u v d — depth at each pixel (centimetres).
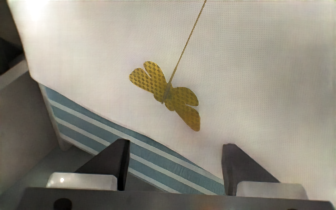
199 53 31.8
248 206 17.1
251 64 29.7
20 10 41.1
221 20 29.1
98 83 40.9
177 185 43.1
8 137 50.6
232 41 29.5
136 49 35.3
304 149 31.2
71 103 45.9
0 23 80.6
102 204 16.8
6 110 49.3
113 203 16.9
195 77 33.4
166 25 32.1
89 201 16.9
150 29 33.2
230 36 29.4
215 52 30.9
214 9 28.9
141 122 40.4
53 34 40.7
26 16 41.1
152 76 35.9
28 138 52.9
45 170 54.2
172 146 39.7
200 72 32.8
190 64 32.9
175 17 31.2
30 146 53.5
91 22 36.7
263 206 17.1
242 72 30.5
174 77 34.7
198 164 39.0
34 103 52.0
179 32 31.8
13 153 51.8
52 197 17.0
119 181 21.2
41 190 17.4
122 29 35.0
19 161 52.9
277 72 28.8
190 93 34.4
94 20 36.4
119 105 40.9
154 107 38.2
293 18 26.1
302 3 25.2
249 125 32.9
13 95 49.4
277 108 30.5
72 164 54.4
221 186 39.2
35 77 46.6
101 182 18.8
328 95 27.6
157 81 35.9
